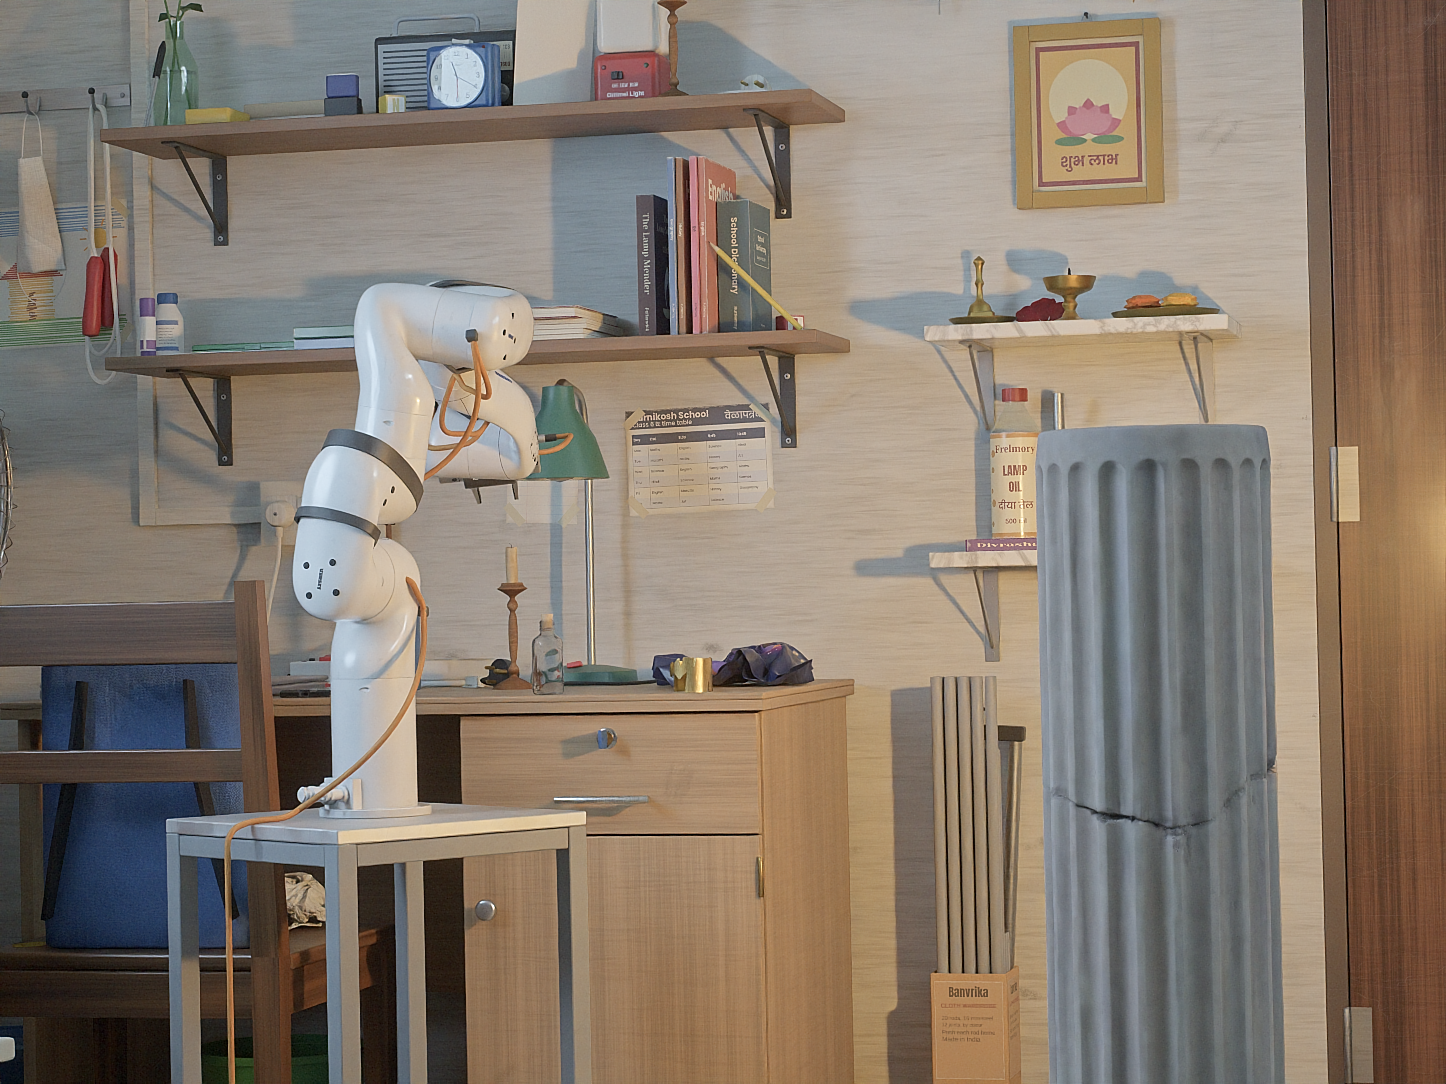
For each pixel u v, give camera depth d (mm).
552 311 4618
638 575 4822
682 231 4601
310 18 4948
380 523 3820
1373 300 4578
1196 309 4468
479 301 3858
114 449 5018
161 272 5001
